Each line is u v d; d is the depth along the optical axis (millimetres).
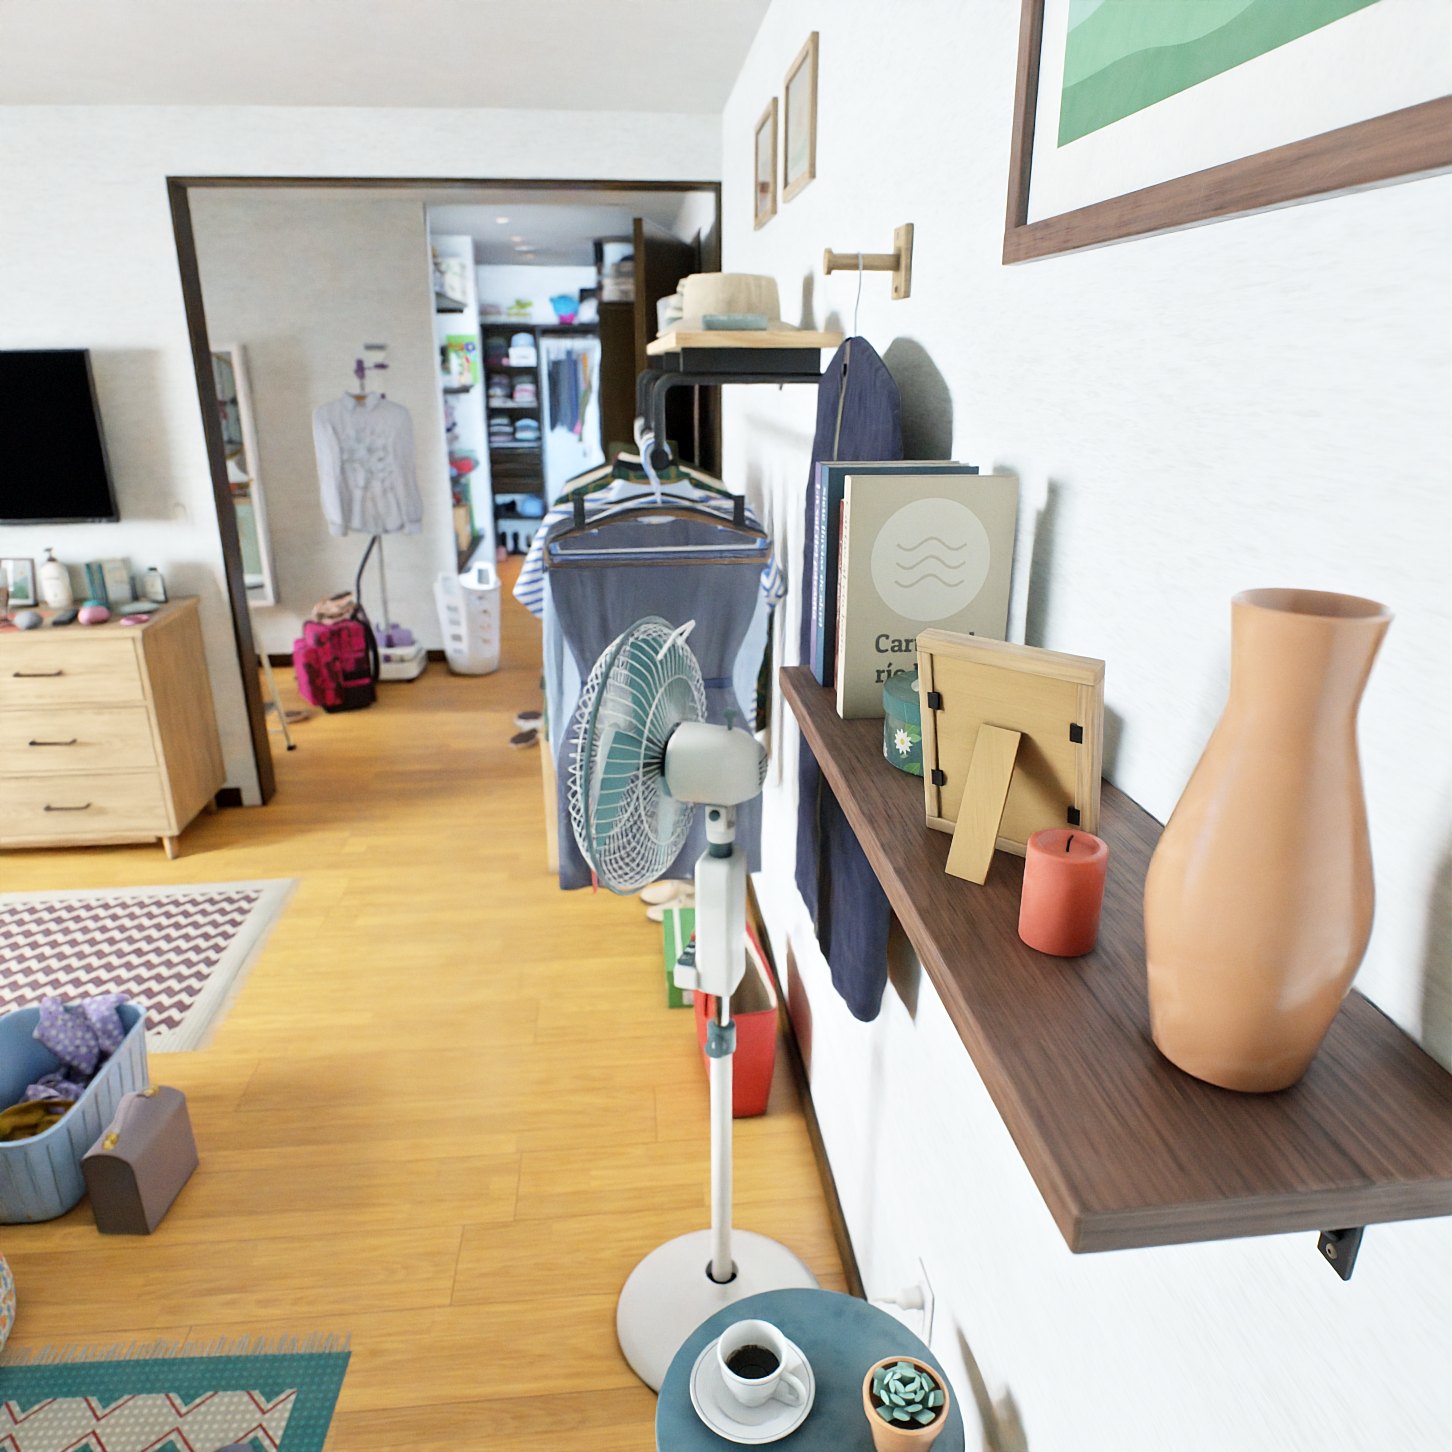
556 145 3355
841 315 1730
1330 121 530
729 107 3179
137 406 3478
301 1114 2337
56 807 3398
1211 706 677
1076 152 823
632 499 2049
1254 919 427
